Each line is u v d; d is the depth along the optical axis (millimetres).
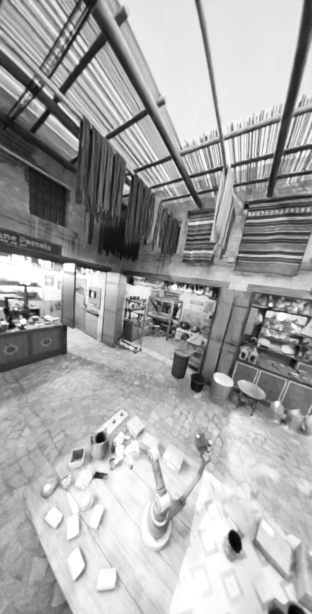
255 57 1125
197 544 669
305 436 2167
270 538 678
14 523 1000
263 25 947
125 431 1198
